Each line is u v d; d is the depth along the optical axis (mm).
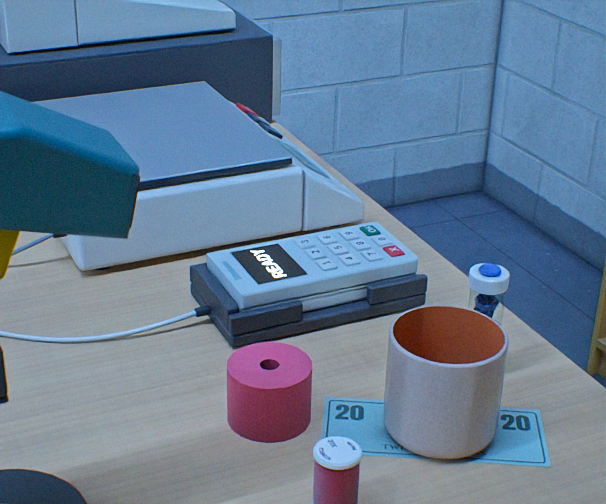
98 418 778
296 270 887
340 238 942
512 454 752
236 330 853
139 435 762
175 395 805
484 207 3311
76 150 546
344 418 784
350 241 933
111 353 854
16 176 537
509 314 921
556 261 3008
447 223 3206
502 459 747
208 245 997
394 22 3016
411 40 3064
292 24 2885
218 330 888
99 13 1185
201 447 751
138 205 949
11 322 891
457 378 706
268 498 706
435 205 3316
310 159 1122
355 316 899
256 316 856
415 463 741
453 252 3042
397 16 3011
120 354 853
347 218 1051
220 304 864
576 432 777
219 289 878
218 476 724
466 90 3221
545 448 759
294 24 2887
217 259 903
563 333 2672
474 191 3405
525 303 2798
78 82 1182
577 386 828
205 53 1231
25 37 1162
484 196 3383
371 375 835
